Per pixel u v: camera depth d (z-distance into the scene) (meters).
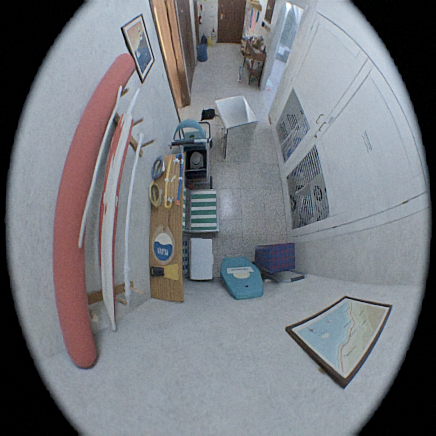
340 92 0.491
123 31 0.200
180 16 0.798
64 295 0.118
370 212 0.435
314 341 0.299
